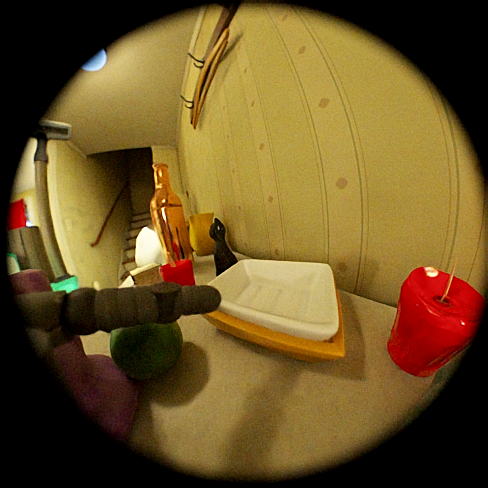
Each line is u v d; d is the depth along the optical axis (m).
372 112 0.065
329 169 0.125
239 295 0.131
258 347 0.087
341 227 0.134
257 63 0.130
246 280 0.153
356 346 0.065
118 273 1.365
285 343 0.057
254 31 0.091
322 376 0.054
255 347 0.087
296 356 0.065
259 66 0.131
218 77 0.238
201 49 0.261
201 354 0.083
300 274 0.126
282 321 0.061
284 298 0.115
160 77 0.457
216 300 0.058
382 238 0.097
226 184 0.370
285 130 0.153
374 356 0.052
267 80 0.135
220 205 0.456
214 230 0.212
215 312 0.091
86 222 0.867
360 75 0.053
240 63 0.157
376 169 0.085
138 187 2.546
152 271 0.211
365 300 0.105
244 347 0.088
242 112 0.214
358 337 0.071
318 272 0.116
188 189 1.109
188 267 0.163
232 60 0.169
